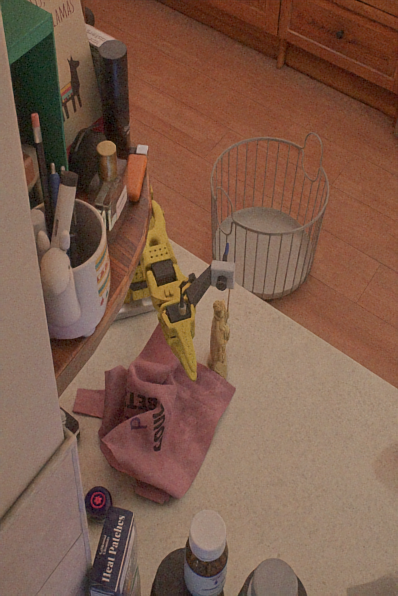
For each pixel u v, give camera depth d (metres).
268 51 3.563
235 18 3.591
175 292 1.177
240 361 1.432
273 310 1.504
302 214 2.963
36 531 0.803
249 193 3.033
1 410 0.673
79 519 0.884
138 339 1.463
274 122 3.293
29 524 0.783
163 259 1.218
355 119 3.304
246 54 3.588
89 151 0.908
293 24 3.321
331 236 2.894
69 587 0.936
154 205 1.302
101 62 0.899
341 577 1.191
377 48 3.112
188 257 1.587
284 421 1.356
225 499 1.268
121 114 0.939
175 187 3.054
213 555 0.985
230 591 1.178
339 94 3.408
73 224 0.782
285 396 1.387
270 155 3.167
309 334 1.469
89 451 1.321
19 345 0.659
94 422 1.355
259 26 3.438
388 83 3.158
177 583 1.072
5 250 0.593
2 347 0.638
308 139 3.227
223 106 3.359
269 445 1.328
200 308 1.507
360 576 1.192
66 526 0.861
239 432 1.343
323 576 1.192
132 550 1.020
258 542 1.225
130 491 1.277
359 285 2.751
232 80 3.470
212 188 2.565
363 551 1.215
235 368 1.423
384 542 1.224
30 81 0.845
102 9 3.817
